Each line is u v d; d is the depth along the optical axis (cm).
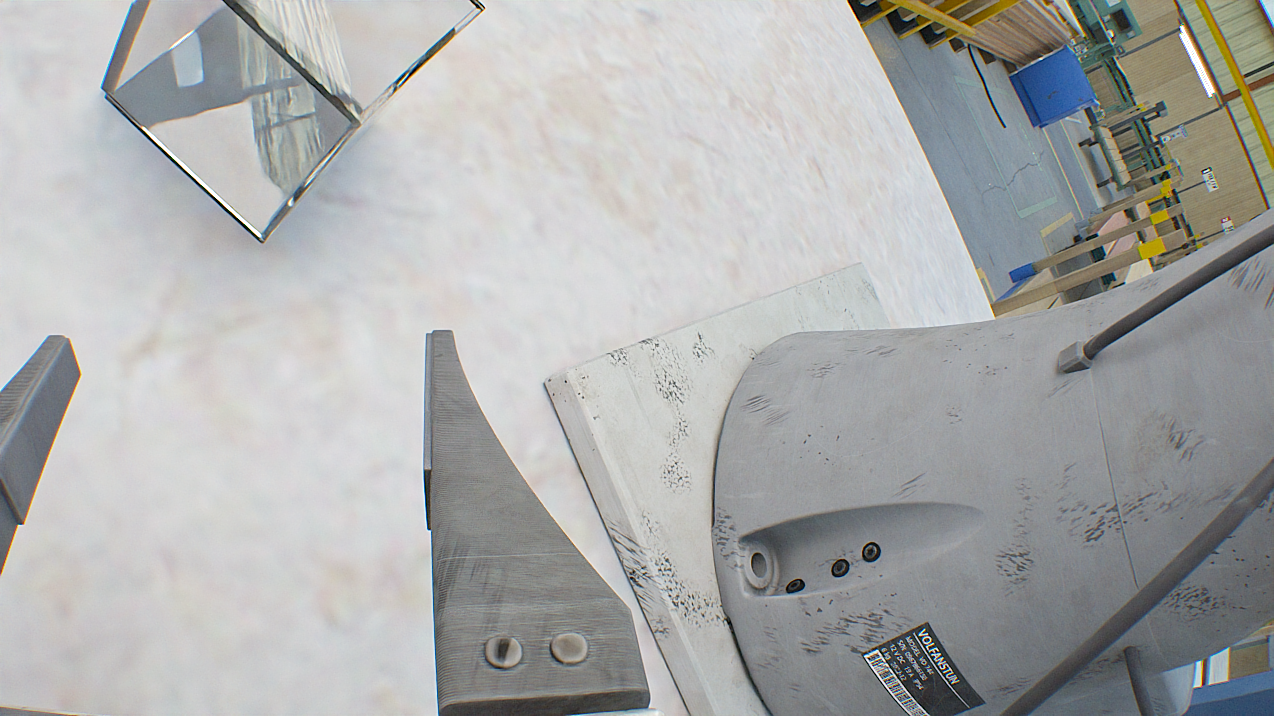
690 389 35.2
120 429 19.6
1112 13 990.4
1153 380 24.4
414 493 26.0
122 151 21.7
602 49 41.9
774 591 32.8
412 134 30.7
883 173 65.4
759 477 33.0
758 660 31.4
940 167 370.7
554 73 38.3
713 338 37.6
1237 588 22.0
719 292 42.1
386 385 26.6
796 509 31.5
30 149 19.4
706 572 32.2
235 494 21.6
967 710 29.6
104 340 20.0
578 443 31.1
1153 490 23.6
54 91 20.3
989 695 28.8
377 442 25.6
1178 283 23.5
